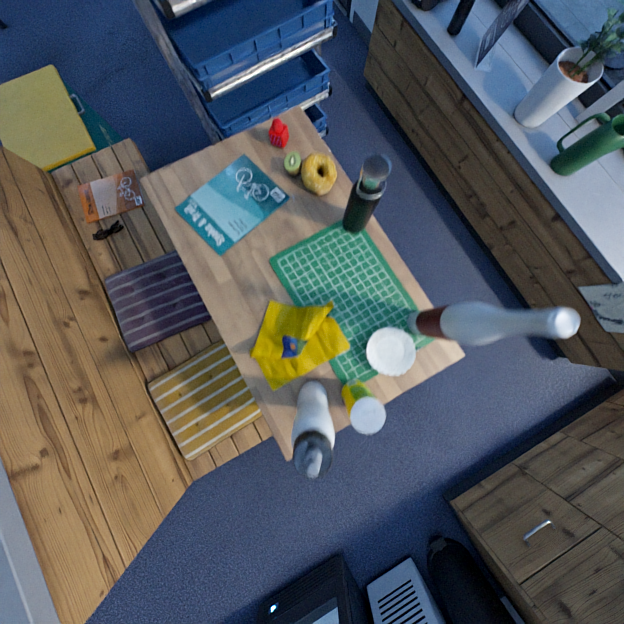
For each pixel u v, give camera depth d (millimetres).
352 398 386
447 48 919
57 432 468
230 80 656
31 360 492
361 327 482
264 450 1129
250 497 1098
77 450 485
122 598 1034
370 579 1054
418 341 479
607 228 813
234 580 1048
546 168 845
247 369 471
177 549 1064
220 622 1024
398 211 1320
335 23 688
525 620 835
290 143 547
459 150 1077
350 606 871
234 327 483
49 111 892
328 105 1418
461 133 1027
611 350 940
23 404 443
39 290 586
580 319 985
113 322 752
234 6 700
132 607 1029
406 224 1309
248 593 1041
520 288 1166
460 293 1253
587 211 822
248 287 495
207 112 843
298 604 929
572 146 777
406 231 1303
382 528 1085
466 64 909
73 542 406
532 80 901
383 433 1146
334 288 494
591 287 879
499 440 1146
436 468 1125
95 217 816
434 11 945
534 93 788
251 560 1060
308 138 550
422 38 959
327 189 508
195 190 527
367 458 1128
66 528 408
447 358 478
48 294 602
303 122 556
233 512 1088
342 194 529
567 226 856
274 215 520
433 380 1185
